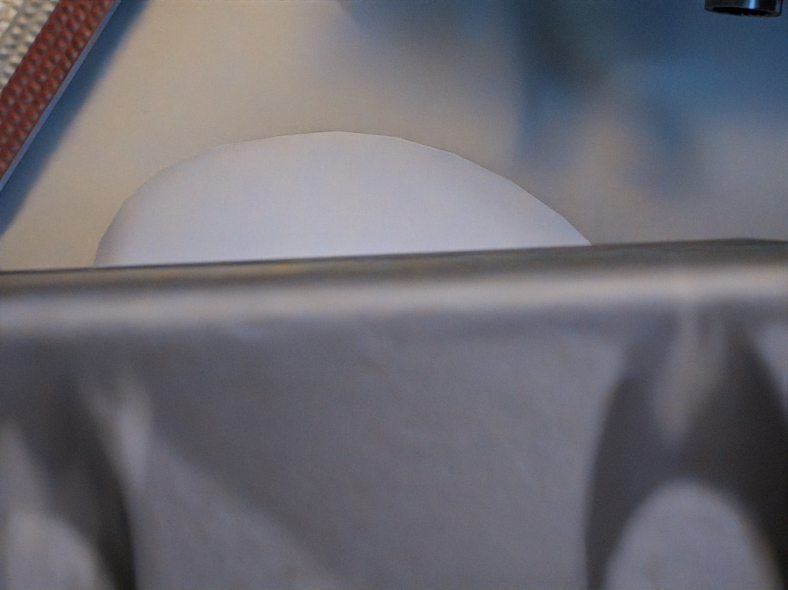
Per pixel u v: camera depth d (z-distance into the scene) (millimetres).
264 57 277
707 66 280
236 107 277
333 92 278
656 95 280
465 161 241
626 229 280
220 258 224
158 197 236
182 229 229
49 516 51
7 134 259
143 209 236
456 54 278
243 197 229
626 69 280
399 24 278
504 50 279
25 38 255
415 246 222
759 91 281
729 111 281
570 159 280
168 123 276
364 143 237
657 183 280
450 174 234
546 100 279
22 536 51
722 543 51
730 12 250
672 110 280
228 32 277
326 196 226
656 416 50
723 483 51
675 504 51
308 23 277
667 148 280
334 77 277
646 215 280
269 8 277
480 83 279
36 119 261
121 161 276
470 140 279
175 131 277
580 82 279
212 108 277
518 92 279
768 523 51
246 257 223
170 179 238
